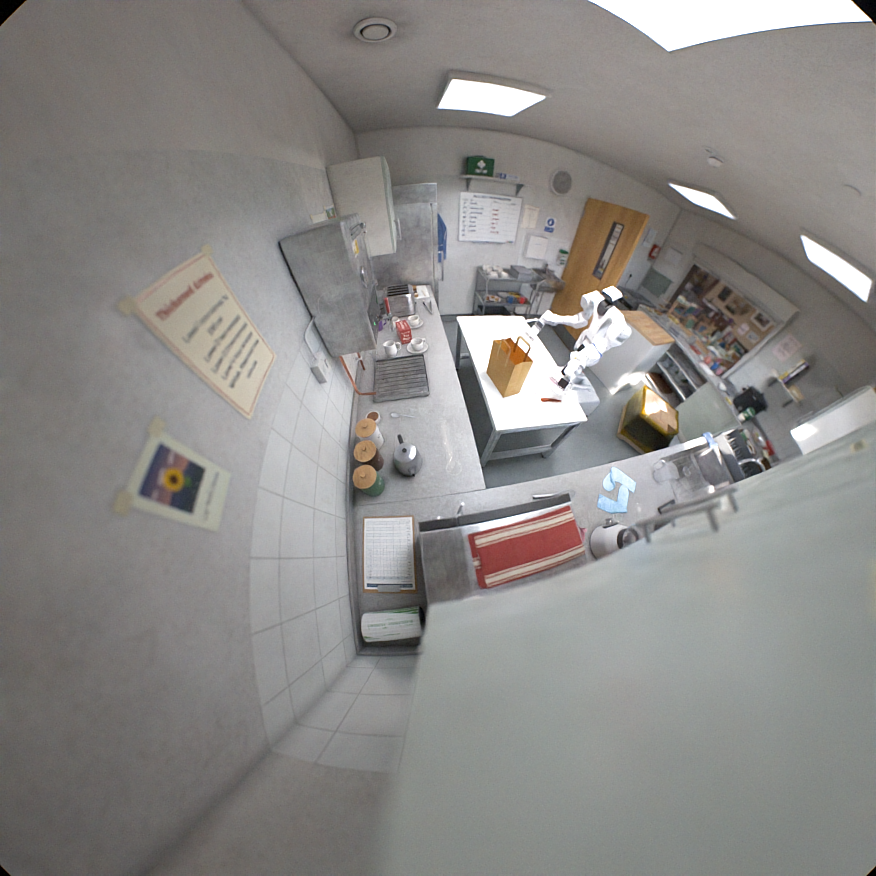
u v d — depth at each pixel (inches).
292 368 20.50
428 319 59.73
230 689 5.11
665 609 3.13
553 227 68.01
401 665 18.89
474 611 8.36
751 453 34.70
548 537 20.53
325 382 27.50
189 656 4.16
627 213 39.81
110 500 3.18
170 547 5.69
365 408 43.66
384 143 35.09
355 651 21.36
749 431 40.42
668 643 2.05
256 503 13.39
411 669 17.90
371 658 20.57
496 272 86.26
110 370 3.21
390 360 49.96
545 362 61.10
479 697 2.68
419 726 2.02
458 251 81.24
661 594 3.89
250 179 7.67
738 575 2.22
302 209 17.39
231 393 11.66
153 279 4.20
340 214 29.71
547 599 7.59
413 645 23.76
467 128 31.99
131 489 4.23
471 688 3.03
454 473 36.73
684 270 55.60
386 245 38.76
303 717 8.35
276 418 17.44
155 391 5.75
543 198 55.91
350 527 30.90
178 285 5.81
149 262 3.61
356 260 20.59
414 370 47.28
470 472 36.76
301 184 15.27
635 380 89.11
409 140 35.29
